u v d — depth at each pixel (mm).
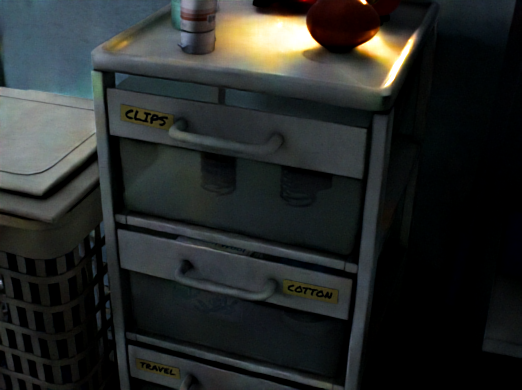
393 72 741
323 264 812
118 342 970
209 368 933
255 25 894
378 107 703
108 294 1061
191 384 941
